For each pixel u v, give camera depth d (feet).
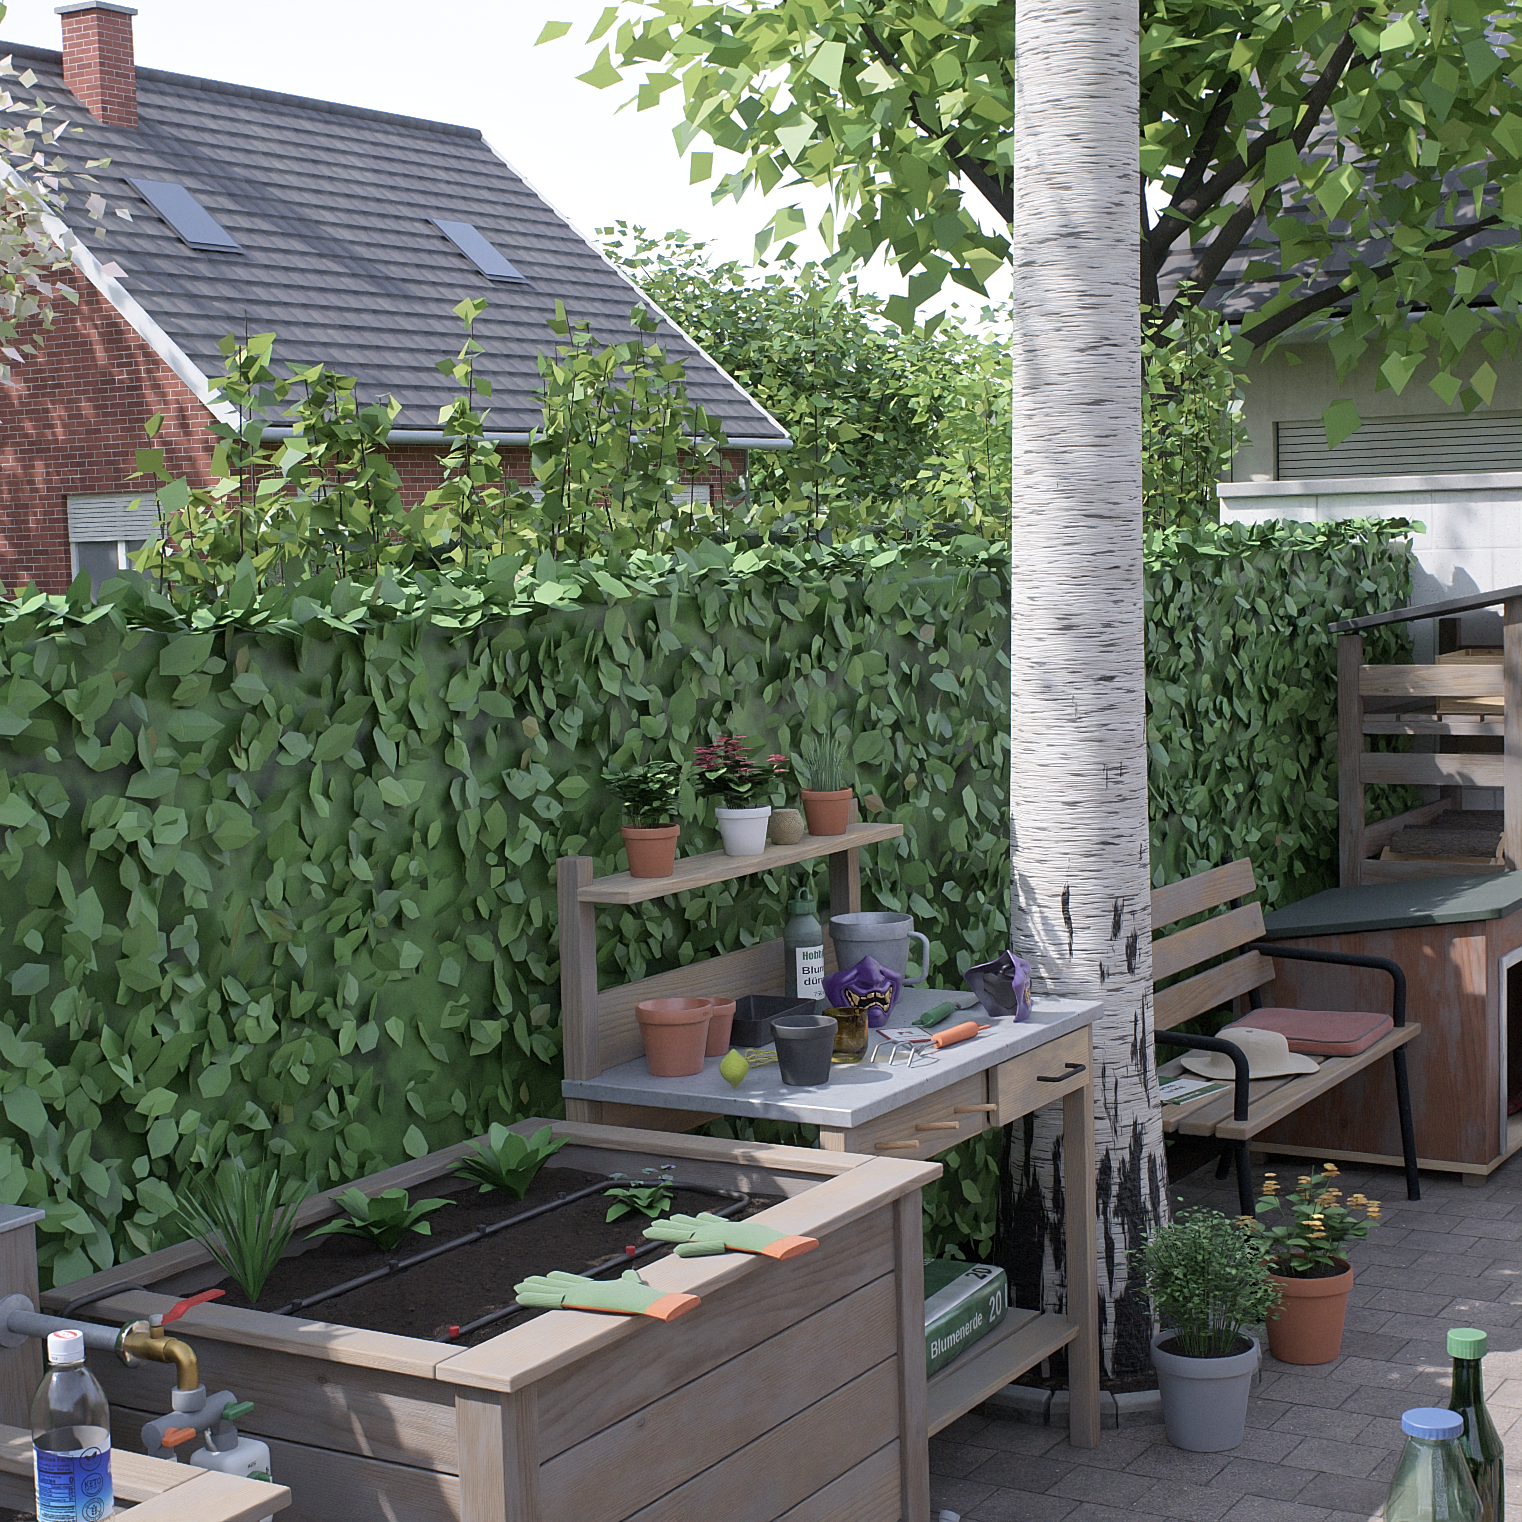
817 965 15.526
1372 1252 20.001
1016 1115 14.851
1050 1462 15.785
